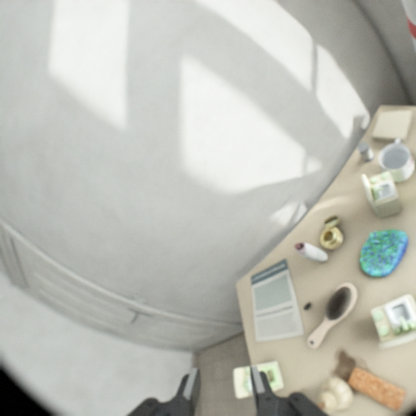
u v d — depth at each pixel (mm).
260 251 656
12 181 358
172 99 409
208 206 537
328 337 235
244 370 249
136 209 501
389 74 470
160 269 615
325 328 246
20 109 292
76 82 330
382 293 210
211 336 1035
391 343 93
